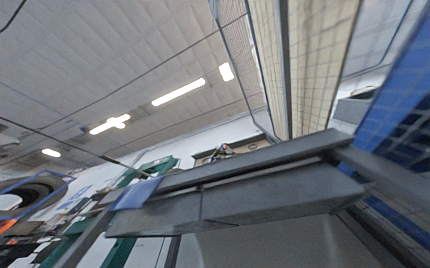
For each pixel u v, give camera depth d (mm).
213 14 988
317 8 329
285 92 580
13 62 4175
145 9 3397
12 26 3618
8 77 4436
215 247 700
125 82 4977
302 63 476
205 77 4877
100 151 7744
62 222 1633
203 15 3509
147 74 4748
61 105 5410
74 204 1786
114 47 4059
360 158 292
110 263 544
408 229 452
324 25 334
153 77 4841
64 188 2492
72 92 5113
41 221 1071
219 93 5433
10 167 6382
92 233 447
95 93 5282
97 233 458
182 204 425
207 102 5787
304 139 385
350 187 274
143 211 472
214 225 505
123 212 515
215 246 705
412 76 233
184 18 3550
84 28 3681
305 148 350
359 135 401
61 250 753
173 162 1335
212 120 6691
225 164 432
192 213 377
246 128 1959
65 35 3799
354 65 2453
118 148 7808
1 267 639
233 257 631
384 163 262
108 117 6176
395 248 434
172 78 4885
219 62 4464
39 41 3903
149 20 3570
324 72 408
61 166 8058
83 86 5021
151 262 764
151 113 6121
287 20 386
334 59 356
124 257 595
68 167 8315
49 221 1173
